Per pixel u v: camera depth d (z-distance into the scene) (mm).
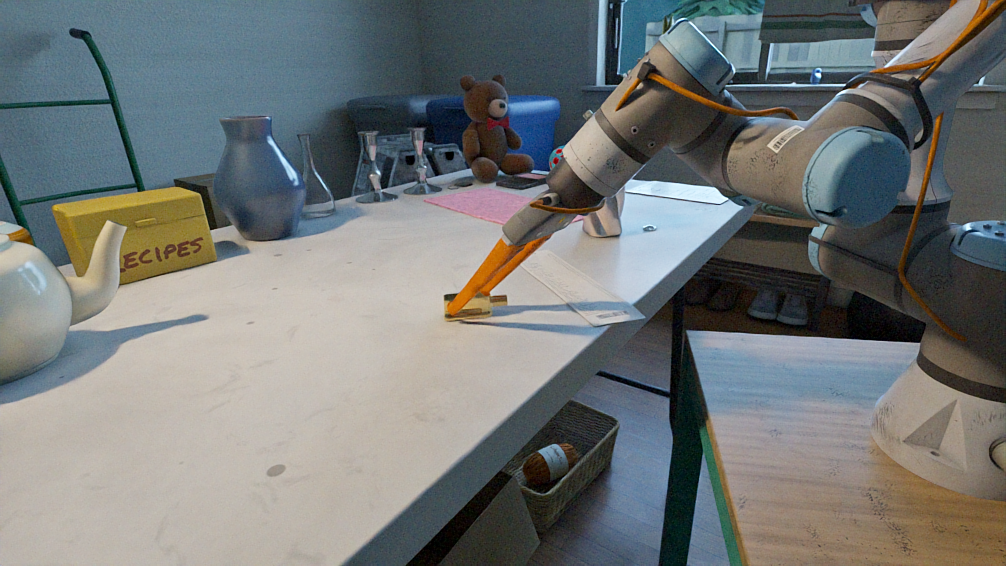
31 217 1828
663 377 1802
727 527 440
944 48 332
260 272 713
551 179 463
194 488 339
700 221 915
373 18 2823
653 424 1564
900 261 452
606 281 661
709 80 387
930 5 409
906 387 464
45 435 393
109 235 515
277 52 2428
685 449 734
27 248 472
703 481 1344
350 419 404
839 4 1888
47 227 1869
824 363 618
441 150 1697
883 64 454
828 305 2324
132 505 326
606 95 2576
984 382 409
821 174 322
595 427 1436
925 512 409
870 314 1950
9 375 456
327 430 392
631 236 839
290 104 2532
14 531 309
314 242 838
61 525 313
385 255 771
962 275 408
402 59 3043
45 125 1809
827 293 2272
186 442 382
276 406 422
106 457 368
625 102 410
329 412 413
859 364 614
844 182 316
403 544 326
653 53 398
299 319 573
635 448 1466
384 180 2767
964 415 420
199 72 2174
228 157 796
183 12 2083
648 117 405
